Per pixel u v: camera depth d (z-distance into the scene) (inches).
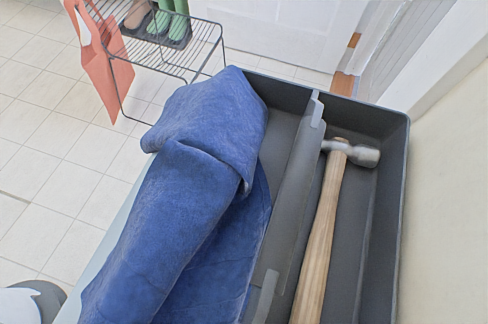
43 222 44.28
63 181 47.62
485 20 10.06
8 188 46.84
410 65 15.56
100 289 10.25
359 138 15.64
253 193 13.81
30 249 42.35
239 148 12.56
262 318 6.47
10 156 49.66
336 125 15.74
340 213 13.58
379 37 51.26
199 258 12.11
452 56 11.38
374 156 13.79
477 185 8.73
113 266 10.53
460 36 11.33
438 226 9.86
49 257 41.85
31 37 64.00
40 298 36.60
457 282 8.26
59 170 48.57
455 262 8.57
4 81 57.71
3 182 47.33
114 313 9.11
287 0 49.06
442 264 9.08
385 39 48.90
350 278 12.20
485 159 8.78
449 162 10.46
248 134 13.45
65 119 53.64
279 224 7.48
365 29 50.64
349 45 54.46
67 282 40.31
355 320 11.42
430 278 9.41
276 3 50.07
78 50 62.47
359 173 14.62
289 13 51.04
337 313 11.56
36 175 48.04
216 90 13.11
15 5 69.03
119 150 50.68
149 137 14.00
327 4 47.25
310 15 49.99
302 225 13.26
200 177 11.41
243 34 58.63
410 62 15.85
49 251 42.25
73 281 40.38
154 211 10.65
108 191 46.94
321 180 14.38
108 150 50.64
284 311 11.55
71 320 11.39
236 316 10.95
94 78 41.08
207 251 12.34
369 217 13.46
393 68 39.77
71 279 40.50
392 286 9.81
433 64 12.80
